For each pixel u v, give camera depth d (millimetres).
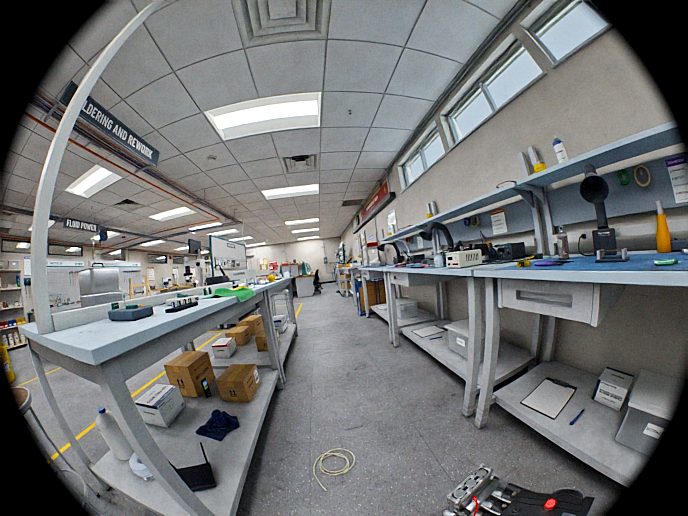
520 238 1198
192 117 1378
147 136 1298
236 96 1335
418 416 1035
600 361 508
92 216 2106
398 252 3253
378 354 2069
